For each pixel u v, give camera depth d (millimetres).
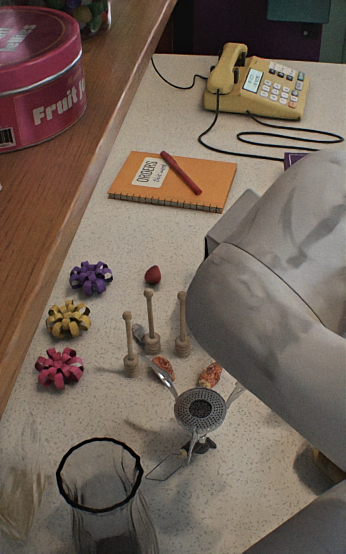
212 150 1193
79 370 786
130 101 540
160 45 1660
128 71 549
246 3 1700
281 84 1313
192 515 665
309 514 379
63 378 805
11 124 439
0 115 432
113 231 1022
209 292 292
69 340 854
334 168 287
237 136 1220
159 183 1096
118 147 1210
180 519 662
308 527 367
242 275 285
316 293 281
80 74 472
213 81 1242
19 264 364
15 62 420
